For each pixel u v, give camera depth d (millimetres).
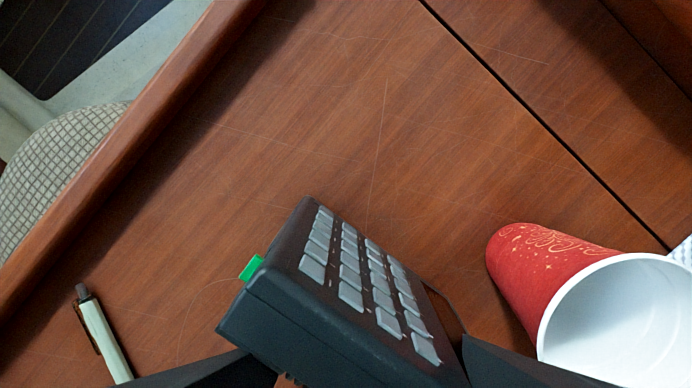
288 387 285
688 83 245
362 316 139
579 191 262
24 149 439
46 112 929
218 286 270
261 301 124
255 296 124
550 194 262
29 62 923
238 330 126
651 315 189
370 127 252
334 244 194
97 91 933
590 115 253
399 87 248
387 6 239
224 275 269
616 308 209
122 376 269
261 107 249
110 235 262
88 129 429
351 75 246
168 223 261
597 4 241
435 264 269
